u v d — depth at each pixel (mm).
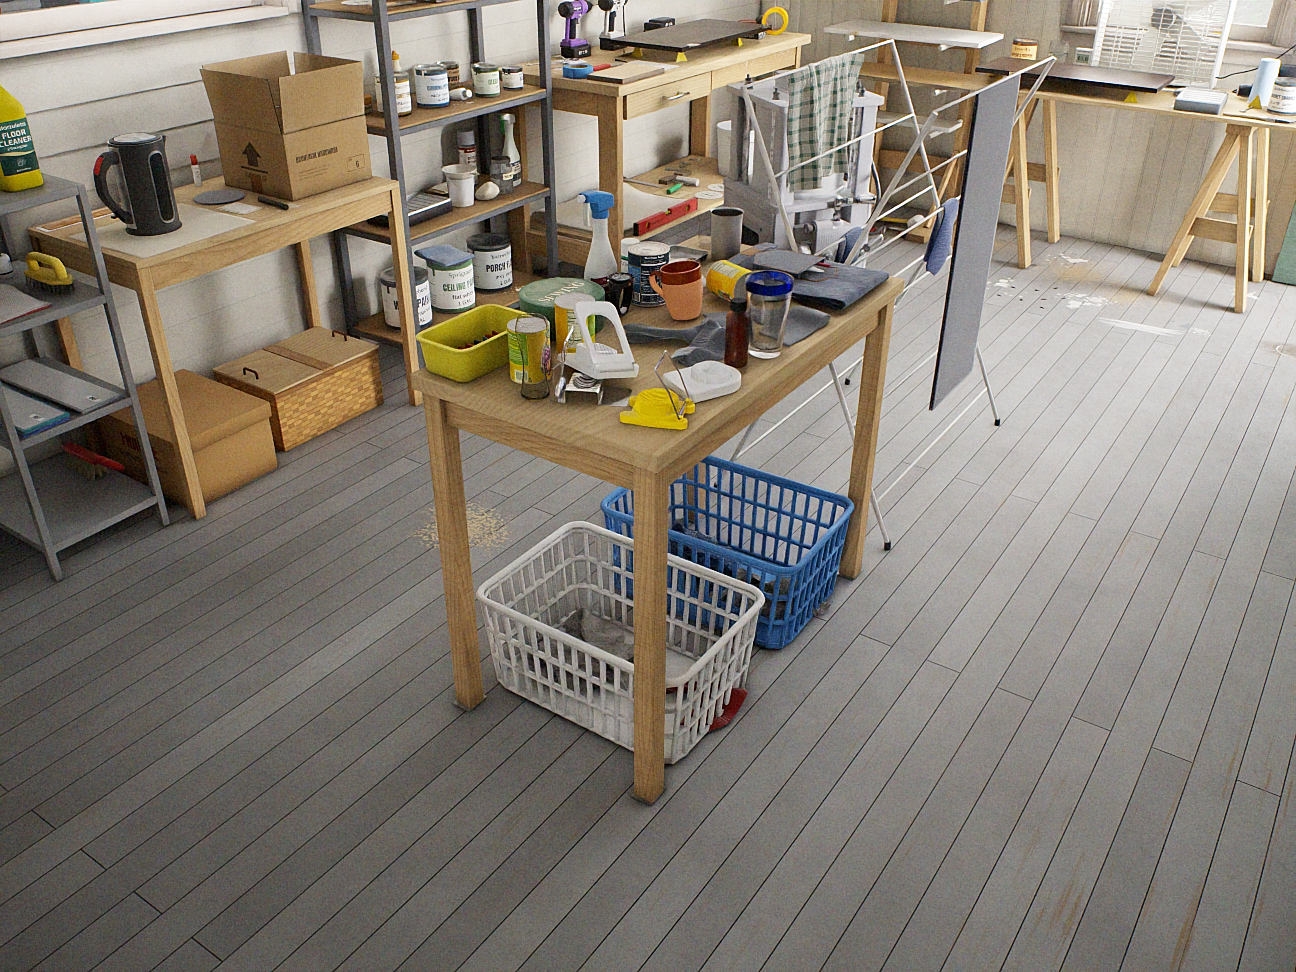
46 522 2877
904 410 3687
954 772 2265
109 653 2575
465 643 2329
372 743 2328
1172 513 3136
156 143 2795
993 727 2380
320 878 2025
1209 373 3960
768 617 2667
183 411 3170
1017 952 1897
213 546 2964
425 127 3555
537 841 2105
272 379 3381
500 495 3201
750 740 2344
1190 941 1915
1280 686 2496
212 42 3226
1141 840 2111
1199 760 2295
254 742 2327
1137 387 3854
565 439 1868
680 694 2161
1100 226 5205
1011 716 2410
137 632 2644
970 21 5146
